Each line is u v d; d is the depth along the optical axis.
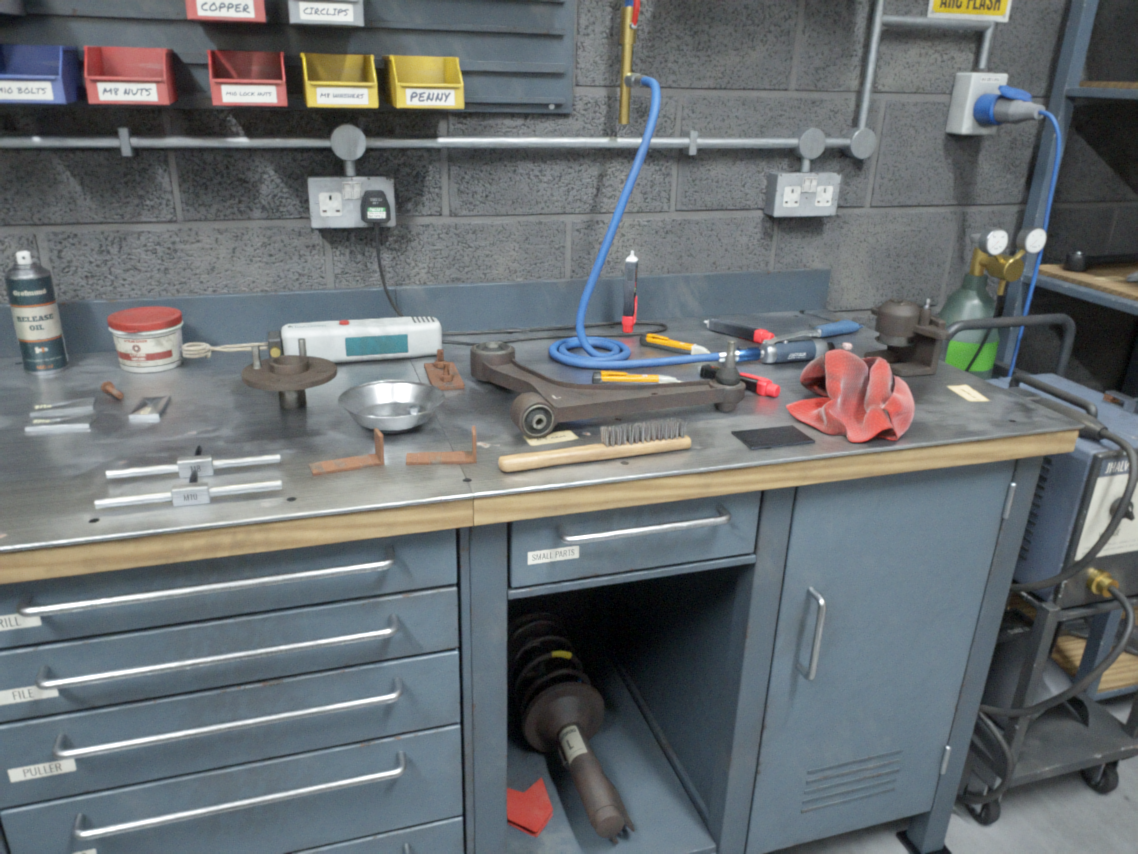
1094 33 1.907
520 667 1.875
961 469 1.325
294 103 1.481
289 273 1.594
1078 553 1.516
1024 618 1.860
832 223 1.888
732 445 1.218
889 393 1.280
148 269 1.521
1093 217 2.095
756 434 1.247
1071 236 2.096
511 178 1.649
